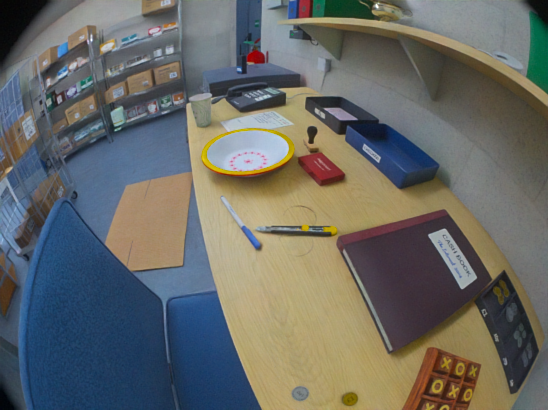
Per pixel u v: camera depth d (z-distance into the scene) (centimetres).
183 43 208.3
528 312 26.4
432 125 52.3
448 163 51.8
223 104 85.3
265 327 29.6
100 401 15.2
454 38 29.0
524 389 14.8
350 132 60.7
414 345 27.2
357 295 33.3
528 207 28.9
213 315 55.2
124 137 229.0
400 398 21.7
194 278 111.9
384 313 28.9
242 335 28.6
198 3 165.0
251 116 74.7
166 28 155.5
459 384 19.5
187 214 140.3
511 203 34.2
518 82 11.7
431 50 33.8
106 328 26.6
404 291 31.2
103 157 198.3
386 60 56.2
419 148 56.6
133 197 150.1
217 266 35.7
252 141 57.8
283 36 109.6
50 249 17.8
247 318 30.4
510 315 26.2
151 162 183.4
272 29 118.0
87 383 15.0
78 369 14.8
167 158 186.7
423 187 52.7
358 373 25.1
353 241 37.4
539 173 23.4
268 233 40.6
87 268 26.1
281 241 39.6
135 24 145.6
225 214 43.2
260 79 100.5
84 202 147.1
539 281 26.0
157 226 132.4
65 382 10.8
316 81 100.2
